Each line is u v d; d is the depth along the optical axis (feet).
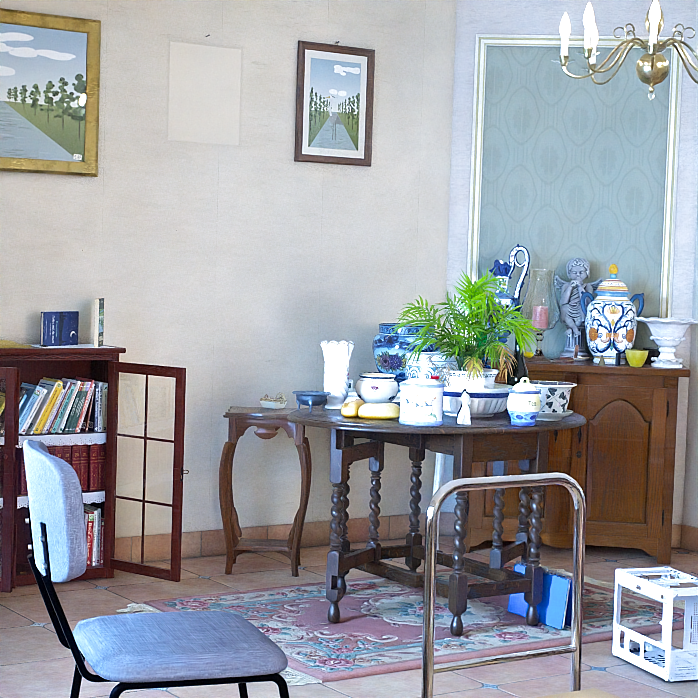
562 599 18.229
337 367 18.977
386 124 23.413
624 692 15.813
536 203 24.012
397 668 16.308
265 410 21.231
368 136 23.171
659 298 23.863
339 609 18.856
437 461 22.291
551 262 24.032
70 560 10.333
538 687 15.889
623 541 22.776
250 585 20.316
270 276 22.451
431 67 23.811
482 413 18.492
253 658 10.809
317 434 23.084
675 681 16.301
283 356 22.663
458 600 17.629
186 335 21.750
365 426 17.336
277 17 22.235
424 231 23.941
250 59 22.033
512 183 24.040
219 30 21.727
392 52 23.388
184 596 19.543
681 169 23.722
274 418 20.796
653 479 22.607
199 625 11.536
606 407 22.658
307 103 22.582
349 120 23.008
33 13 20.124
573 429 22.708
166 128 21.367
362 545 23.398
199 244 21.771
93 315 20.941
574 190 23.932
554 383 18.502
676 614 19.172
